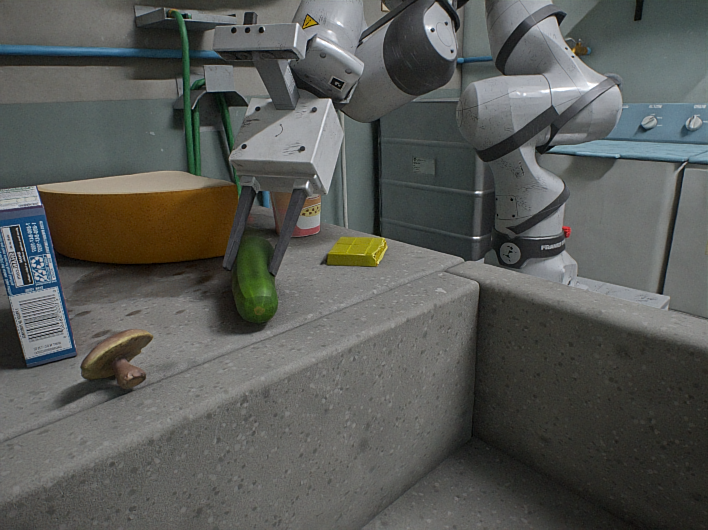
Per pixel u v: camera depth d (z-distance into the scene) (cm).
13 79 121.8
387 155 198.3
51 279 41.0
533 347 54.8
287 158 54.0
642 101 182.2
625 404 48.7
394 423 52.3
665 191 139.8
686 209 136.9
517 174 79.8
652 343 45.5
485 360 60.1
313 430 44.3
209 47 152.2
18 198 43.1
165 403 36.6
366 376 47.6
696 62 167.8
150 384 39.2
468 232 178.5
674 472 46.8
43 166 129.7
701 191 133.4
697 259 137.8
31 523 29.8
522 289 55.1
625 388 48.4
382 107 67.4
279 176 55.8
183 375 40.1
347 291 56.0
